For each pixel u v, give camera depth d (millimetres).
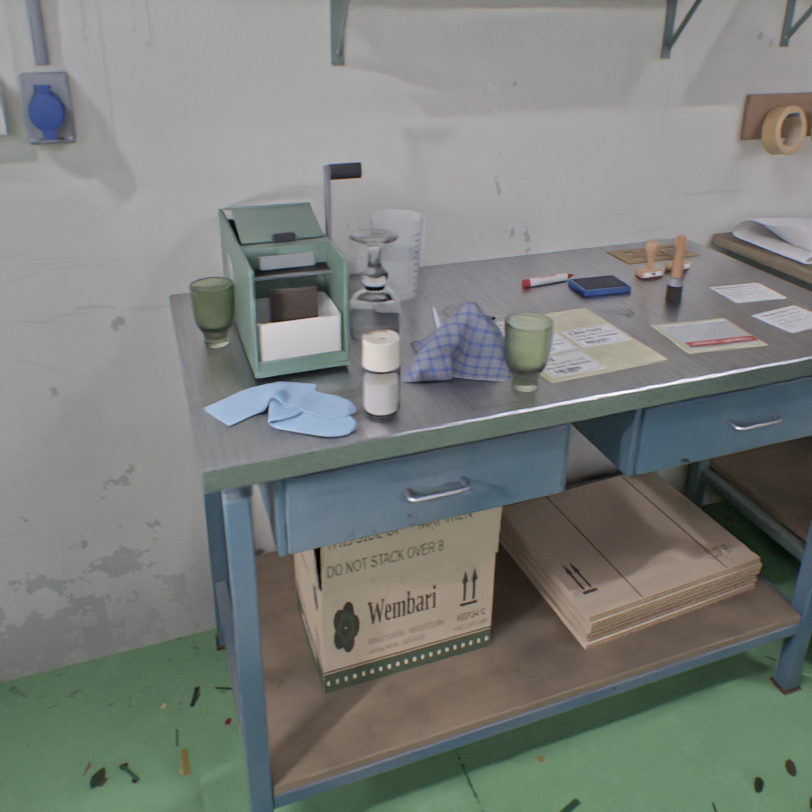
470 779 1594
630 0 1770
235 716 1728
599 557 1766
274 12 1512
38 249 1511
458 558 1500
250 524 1129
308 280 1378
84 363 1619
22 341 1560
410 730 1441
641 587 1677
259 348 1257
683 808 1541
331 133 1634
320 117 1614
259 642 1210
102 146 1487
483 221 1834
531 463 1266
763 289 1685
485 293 1651
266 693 1514
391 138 1684
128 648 1898
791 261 1873
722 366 1333
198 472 1799
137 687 1798
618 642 1642
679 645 1636
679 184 1998
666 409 1332
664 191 1989
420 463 1187
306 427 1123
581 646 1631
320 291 1384
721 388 1319
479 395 1227
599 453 2228
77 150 1474
